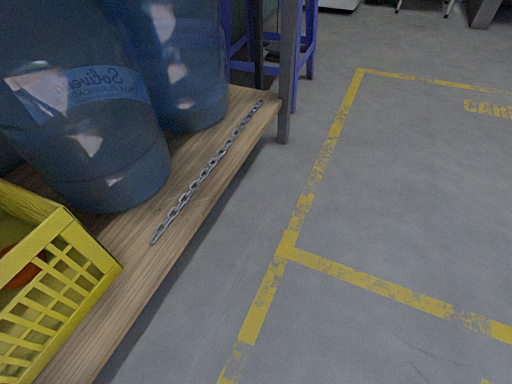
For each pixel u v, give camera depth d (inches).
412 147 38.30
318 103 46.34
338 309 24.74
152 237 21.77
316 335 23.44
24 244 13.02
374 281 26.23
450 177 34.41
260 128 30.67
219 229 30.81
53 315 15.85
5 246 21.73
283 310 24.88
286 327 23.95
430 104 44.84
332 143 39.51
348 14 73.17
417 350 22.41
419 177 34.63
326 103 46.24
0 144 26.79
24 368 16.21
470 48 57.35
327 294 25.65
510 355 21.92
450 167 35.53
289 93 33.65
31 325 14.73
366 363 21.98
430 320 23.83
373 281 26.24
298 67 40.29
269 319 24.44
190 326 24.33
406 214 31.08
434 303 24.71
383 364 21.89
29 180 26.78
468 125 40.93
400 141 39.22
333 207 32.14
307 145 39.47
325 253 28.37
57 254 14.86
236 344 23.25
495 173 34.54
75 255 20.96
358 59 56.15
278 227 30.66
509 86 47.36
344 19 70.92
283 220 31.24
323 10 75.95
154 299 26.01
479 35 61.33
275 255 28.46
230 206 32.86
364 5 77.28
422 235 29.26
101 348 16.94
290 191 34.00
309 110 45.11
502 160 35.96
